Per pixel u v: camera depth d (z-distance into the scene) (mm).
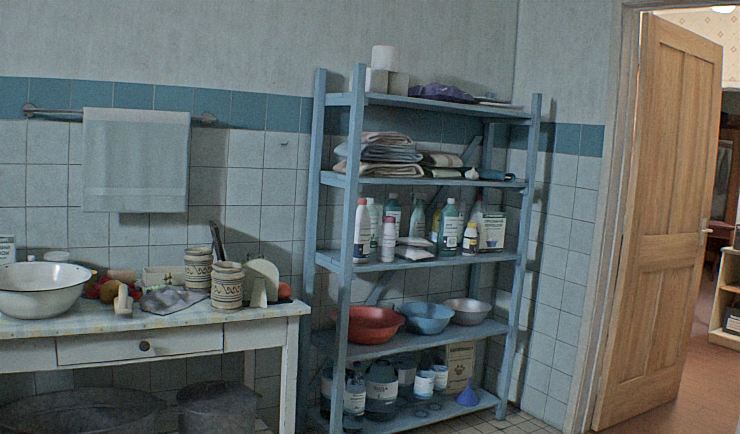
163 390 2236
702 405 3024
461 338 2596
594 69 2573
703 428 2735
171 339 1732
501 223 2729
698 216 2941
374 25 2510
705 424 2781
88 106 1934
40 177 1879
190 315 1753
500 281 3114
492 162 3010
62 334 1519
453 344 2827
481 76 2885
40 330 1484
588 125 2615
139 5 1970
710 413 2913
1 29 1722
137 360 1687
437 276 2922
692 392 3214
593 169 2598
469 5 2779
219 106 2198
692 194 2873
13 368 1483
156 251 2149
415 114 2700
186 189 2090
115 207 1958
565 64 2715
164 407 2247
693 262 2959
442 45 2725
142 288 1985
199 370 2310
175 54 2073
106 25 1919
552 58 2782
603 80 2533
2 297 1476
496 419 2855
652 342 2854
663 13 4863
